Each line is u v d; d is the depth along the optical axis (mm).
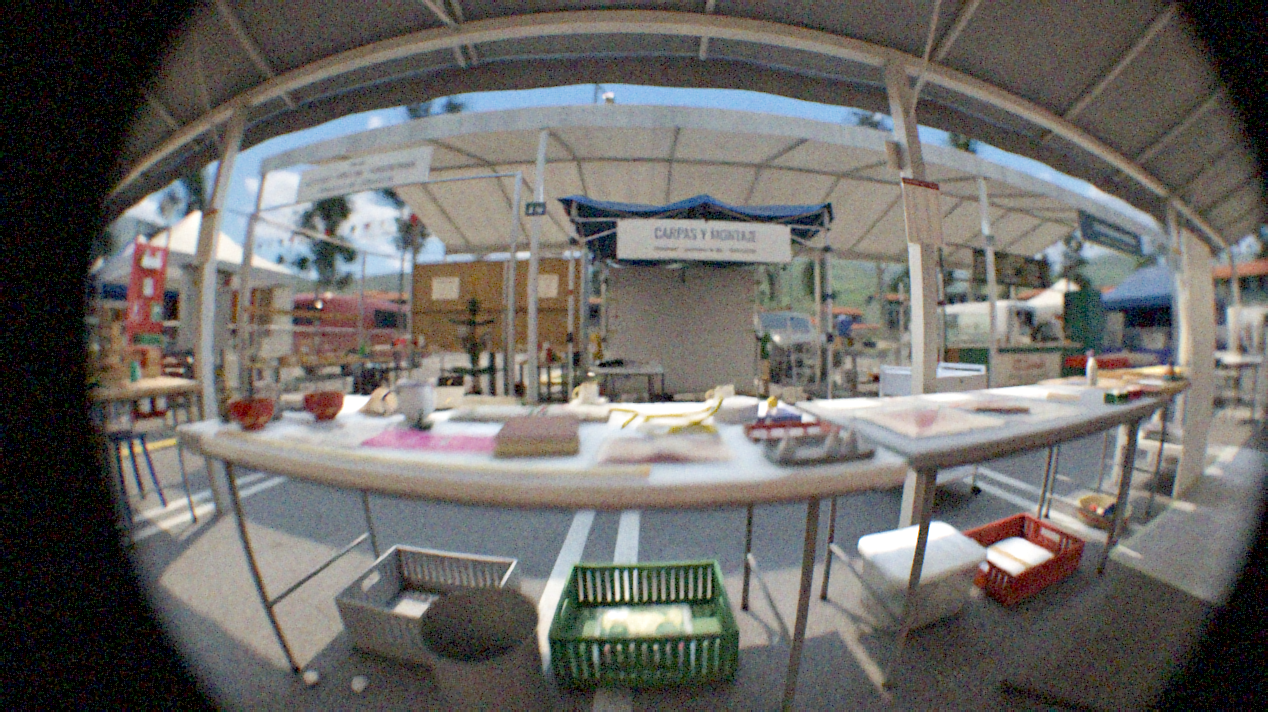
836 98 1629
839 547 1502
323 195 2114
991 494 1801
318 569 736
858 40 1405
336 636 706
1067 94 1392
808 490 553
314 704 436
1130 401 788
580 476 539
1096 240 3034
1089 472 1763
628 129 3118
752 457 648
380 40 1179
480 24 1202
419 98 1429
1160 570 669
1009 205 4910
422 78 1424
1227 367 1807
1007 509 1580
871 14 1260
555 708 681
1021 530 1268
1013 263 4816
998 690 574
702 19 1297
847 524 1713
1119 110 1323
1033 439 652
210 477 1028
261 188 2147
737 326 4779
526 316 4814
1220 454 1196
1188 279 1042
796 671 663
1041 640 681
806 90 1618
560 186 4870
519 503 548
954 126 1699
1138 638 469
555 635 765
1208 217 1874
